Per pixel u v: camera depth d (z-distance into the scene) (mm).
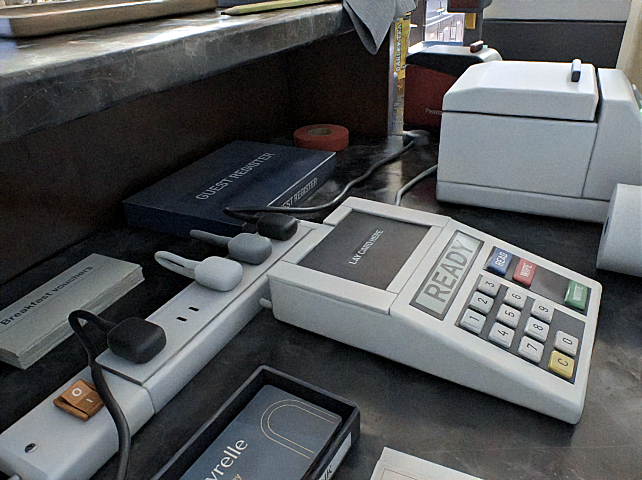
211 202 505
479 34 985
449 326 309
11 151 426
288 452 262
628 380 315
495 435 284
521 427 288
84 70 258
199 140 633
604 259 397
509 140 479
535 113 458
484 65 564
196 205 501
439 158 516
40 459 255
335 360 341
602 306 381
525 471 264
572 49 1000
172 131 588
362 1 517
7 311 379
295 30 424
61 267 461
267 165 589
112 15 381
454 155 507
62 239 487
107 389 283
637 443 276
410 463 270
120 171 533
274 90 758
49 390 327
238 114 693
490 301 328
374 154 688
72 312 344
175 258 398
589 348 314
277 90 766
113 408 273
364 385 321
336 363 339
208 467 256
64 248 492
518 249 386
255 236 417
